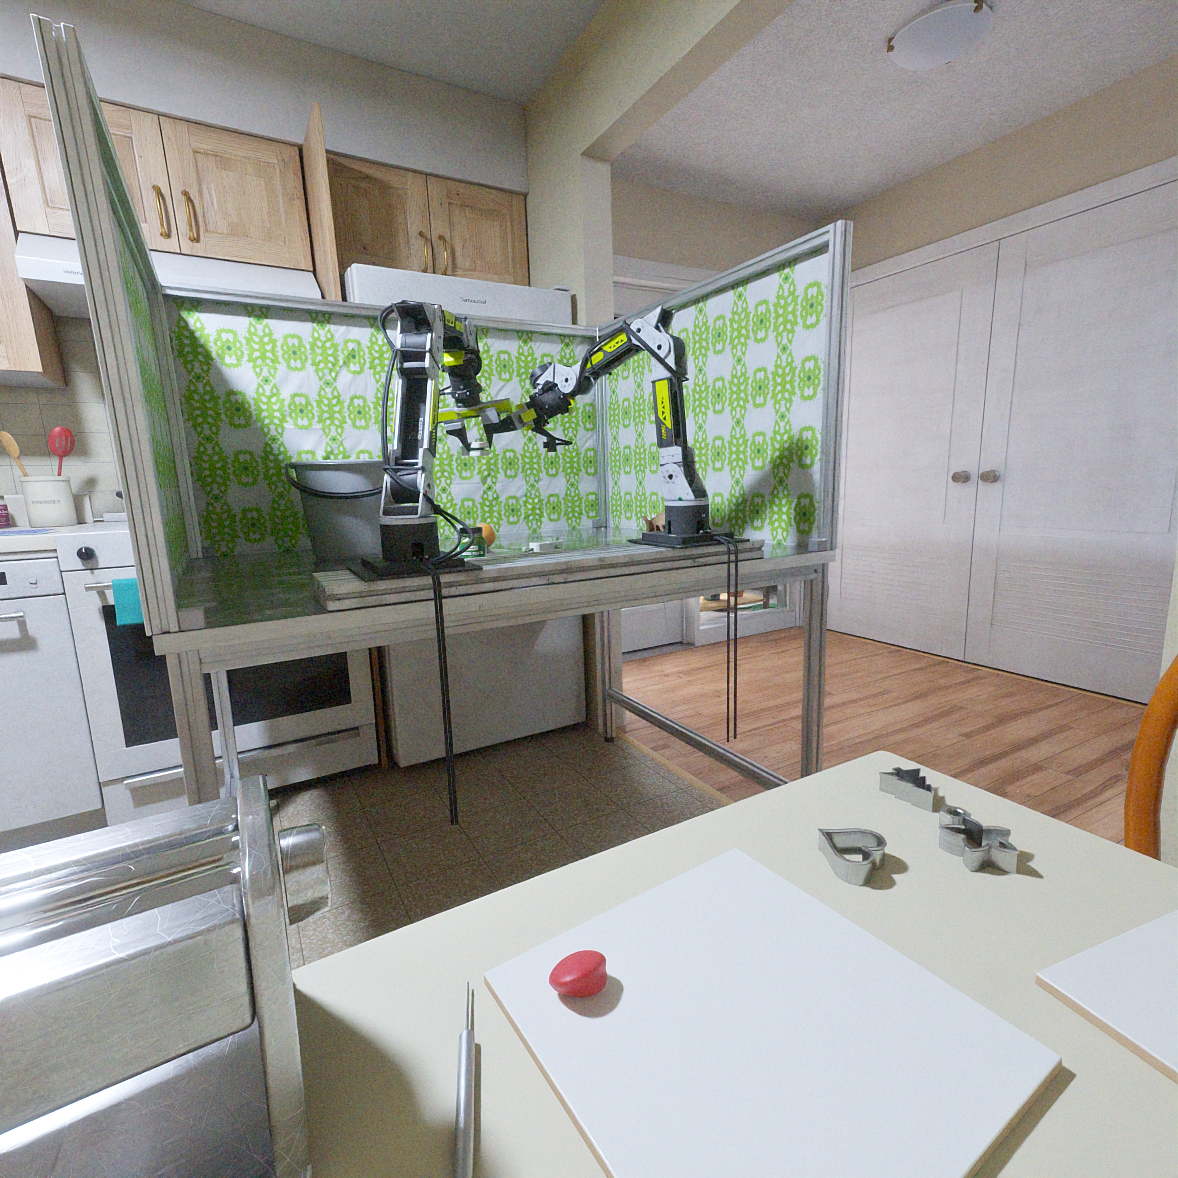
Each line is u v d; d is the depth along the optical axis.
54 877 0.278
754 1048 0.307
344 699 2.309
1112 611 2.731
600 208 2.249
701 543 1.277
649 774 2.190
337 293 2.008
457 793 2.105
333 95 2.168
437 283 2.046
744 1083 0.290
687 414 1.877
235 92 2.038
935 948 0.375
